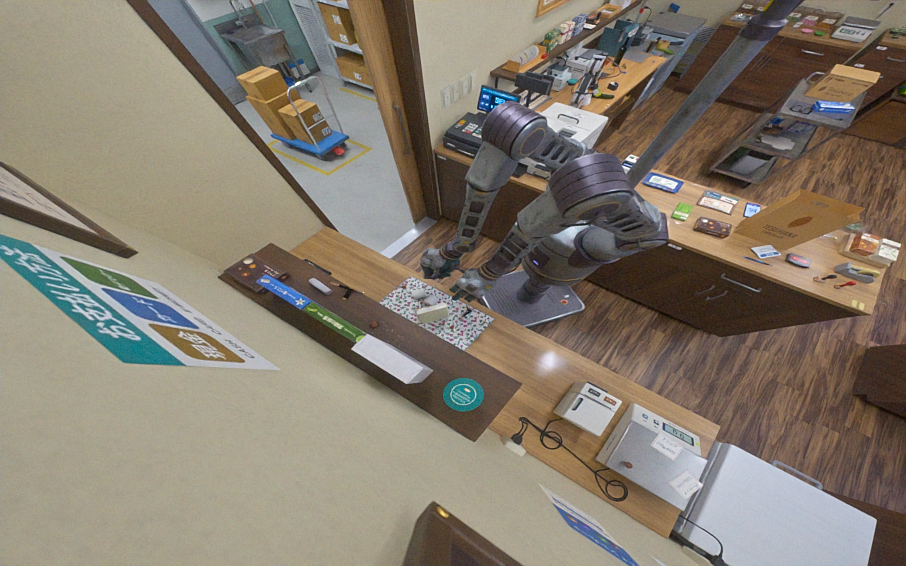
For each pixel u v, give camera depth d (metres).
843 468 1.752
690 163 3.063
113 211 0.905
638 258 1.784
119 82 0.738
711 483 1.056
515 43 1.779
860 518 0.996
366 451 0.302
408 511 0.237
